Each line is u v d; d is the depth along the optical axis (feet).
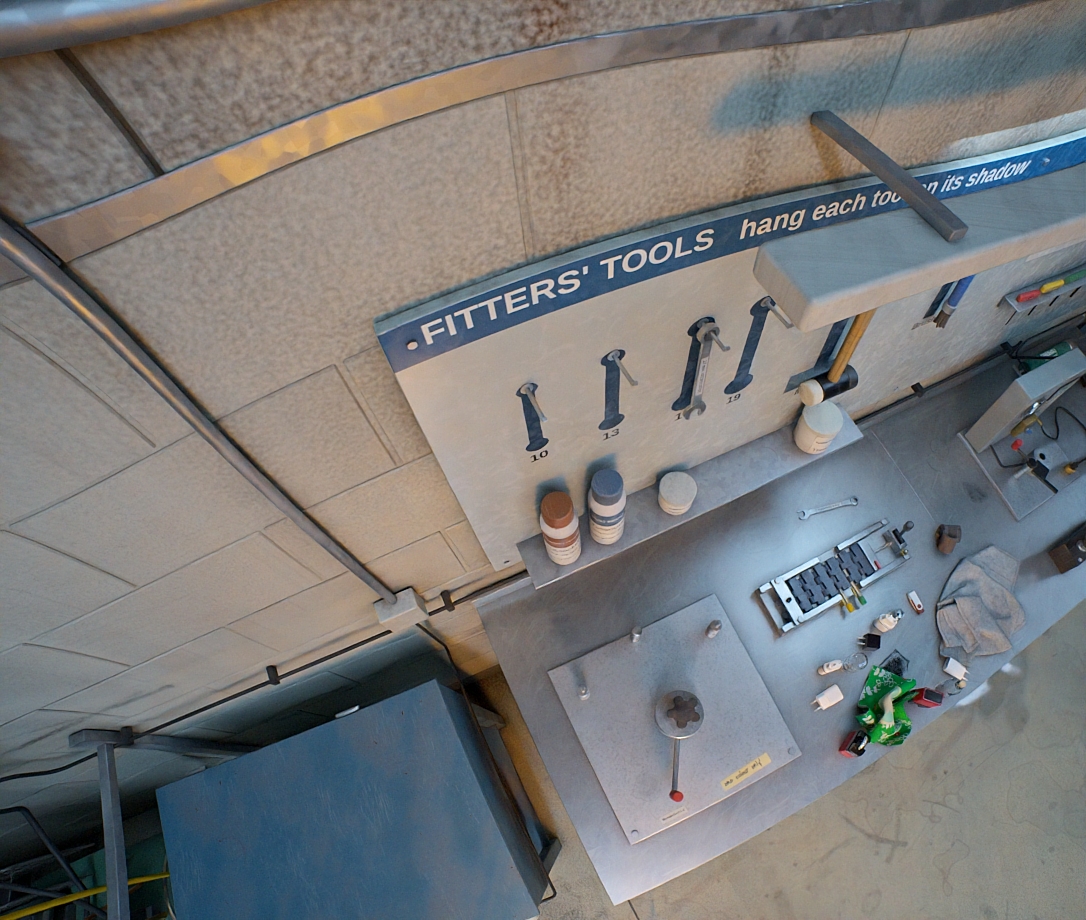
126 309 1.282
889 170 1.578
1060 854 5.752
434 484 2.829
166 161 1.048
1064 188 1.664
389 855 3.455
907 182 1.553
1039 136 2.350
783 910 5.712
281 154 1.168
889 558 4.426
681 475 3.693
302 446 2.143
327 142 1.202
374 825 3.543
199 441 1.830
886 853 5.918
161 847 4.269
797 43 1.478
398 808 3.601
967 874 5.727
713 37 1.359
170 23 0.826
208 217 1.211
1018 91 2.013
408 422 2.338
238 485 2.132
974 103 1.977
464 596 4.315
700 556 4.546
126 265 1.189
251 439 1.965
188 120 1.006
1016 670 6.786
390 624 3.687
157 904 3.814
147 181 1.055
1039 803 6.019
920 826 6.025
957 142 2.160
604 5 1.186
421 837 3.518
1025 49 1.827
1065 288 3.862
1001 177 2.412
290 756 3.733
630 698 4.053
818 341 3.154
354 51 1.052
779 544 4.572
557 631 4.317
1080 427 5.032
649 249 1.985
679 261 2.106
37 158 0.939
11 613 2.006
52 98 0.882
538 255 1.887
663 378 2.791
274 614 3.194
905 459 4.884
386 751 3.773
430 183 1.465
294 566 2.856
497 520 3.308
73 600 2.140
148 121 0.972
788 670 4.146
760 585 4.433
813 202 2.090
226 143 1.085
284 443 2.076
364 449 2.348
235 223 1.266
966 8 1.554
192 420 1.640
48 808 4.376
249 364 1.683
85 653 2.531
